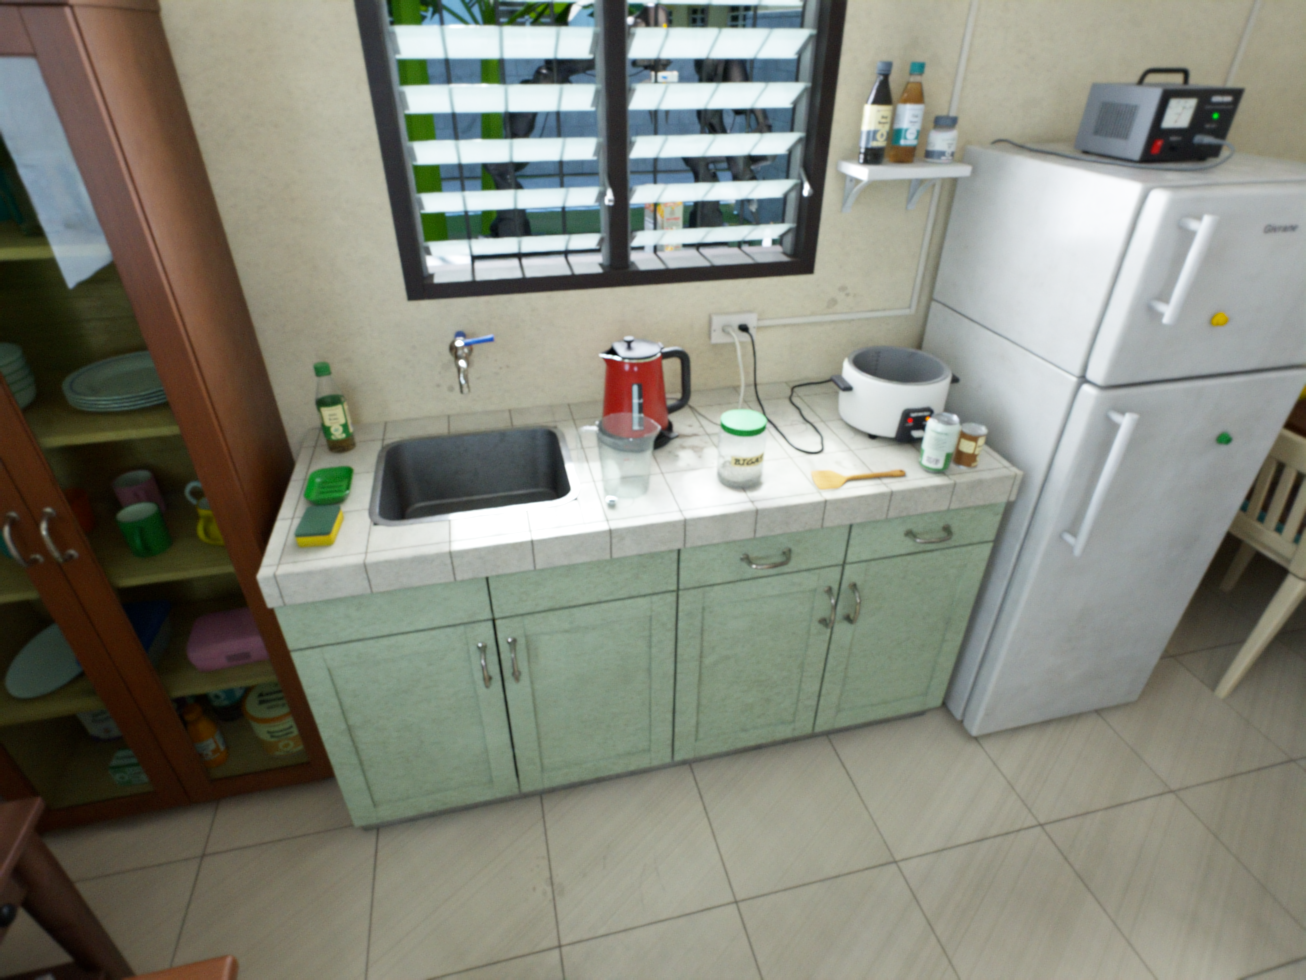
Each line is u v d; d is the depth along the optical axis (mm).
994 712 1933
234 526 1411
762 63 6821
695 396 1899
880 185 1759
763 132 2734
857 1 1534
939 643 1863
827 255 1821
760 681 1771
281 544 1342
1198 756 1976
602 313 1761
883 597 1717
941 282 1858
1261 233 1309
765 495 1494
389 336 1668
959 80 1660
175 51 1309
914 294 1927
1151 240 1270
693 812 1826
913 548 1642
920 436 1629
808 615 1687
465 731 1618
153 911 1612
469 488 1769
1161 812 1833
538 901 1637
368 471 1566
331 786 1883
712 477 1553
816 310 1895
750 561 1512
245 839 1758
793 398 1892
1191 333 1395
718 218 3173
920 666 1895
